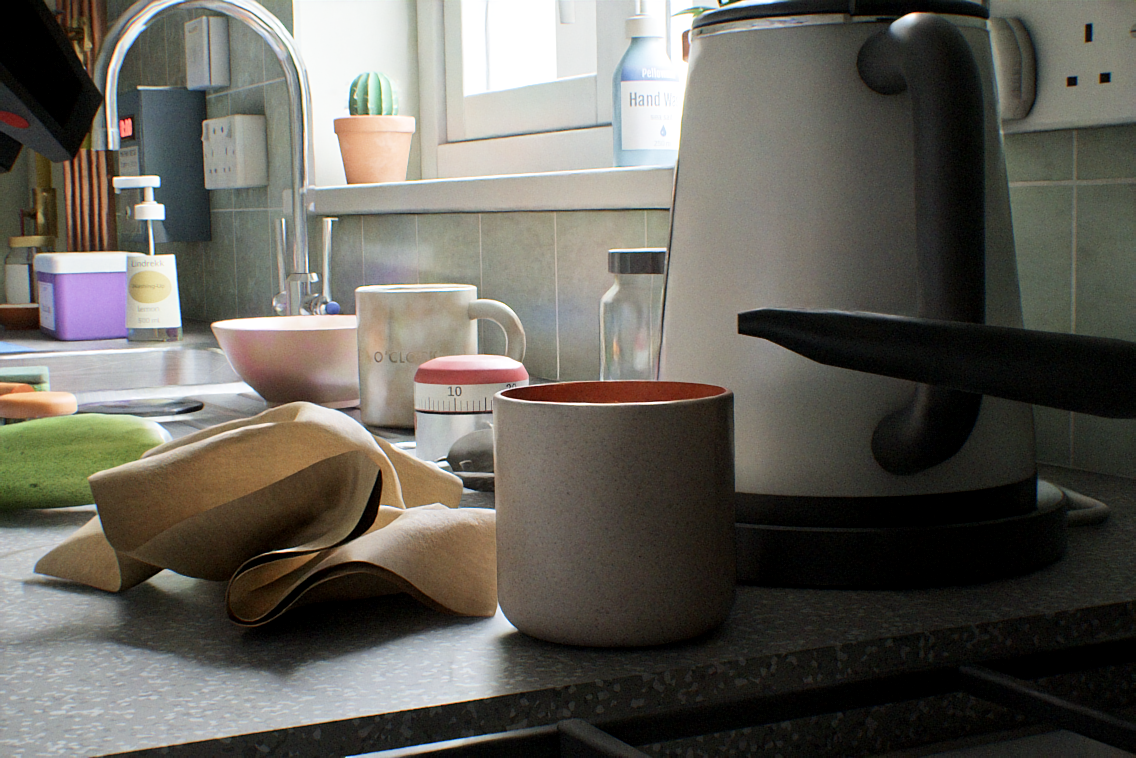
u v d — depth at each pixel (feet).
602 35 5.571
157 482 2.112
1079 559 2.293
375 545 1.970
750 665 1.825
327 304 5.533
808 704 1.700
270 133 6.938
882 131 2.160
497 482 1.925
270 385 4.268
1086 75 2.799
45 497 2.776
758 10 2.204
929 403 1.980
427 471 2.442
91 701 1.707
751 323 1.591
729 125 2.231
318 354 4.196
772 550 2.154
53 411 3.550
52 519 2.753
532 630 1.891
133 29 5.403
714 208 2.247
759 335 1.595
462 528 2.065
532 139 5.973
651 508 1.833
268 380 4.255
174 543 2.067
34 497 2.779
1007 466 2.233
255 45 7.038
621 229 4.448
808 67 2.172
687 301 2.288
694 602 1.865
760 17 2.225
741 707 1.666
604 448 1.823
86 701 1.707
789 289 2.178
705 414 1.857
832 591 2.131
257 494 2.053
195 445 2.157
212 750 1.578
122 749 1.550
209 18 7.302
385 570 1.965
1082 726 1.624
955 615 1.994
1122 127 2.907
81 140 1.389
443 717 1.676
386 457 2.281
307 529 2.149
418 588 1.988
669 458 1.834
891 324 1.580
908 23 2.017
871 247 2.158
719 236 2.239
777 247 2.185
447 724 1.678
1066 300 3.049
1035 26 2.895
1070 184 3.023
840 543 2.130
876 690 1.735
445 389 3.086
